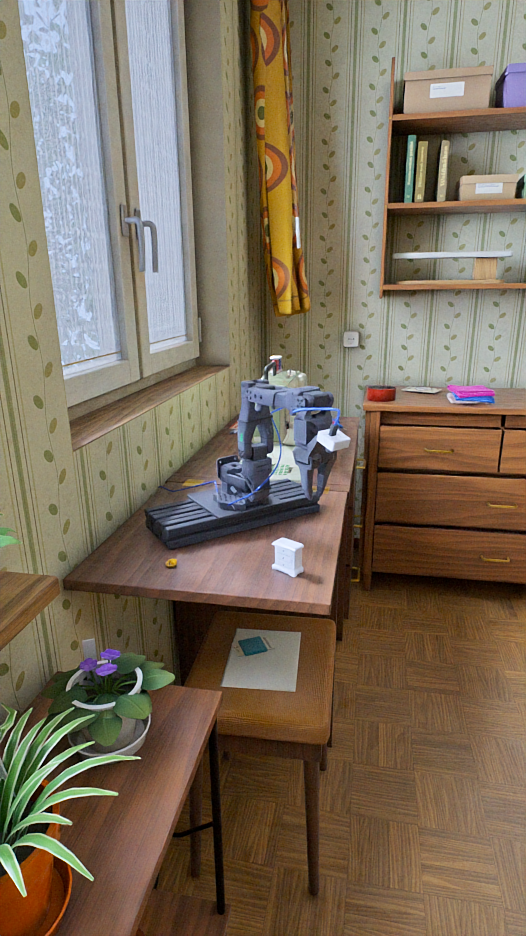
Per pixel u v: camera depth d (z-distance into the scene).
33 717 0.826
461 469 2.083
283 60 1.947
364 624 2.124
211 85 1.724
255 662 1.188
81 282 1.188
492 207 2.035
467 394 2.042
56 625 0.941
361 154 2.214
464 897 1.174
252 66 1.916
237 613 1.368
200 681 1.133
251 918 1.139
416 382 2.447
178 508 1.114
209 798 1.407
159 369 1.597
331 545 1.041
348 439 0.838
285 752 1.067
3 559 0.794
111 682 0.769
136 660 0.794
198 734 0.791
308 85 2.175
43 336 0.862
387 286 2.124
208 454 1.615
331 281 2.383
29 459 0.842
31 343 0.832
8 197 0.764
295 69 2.166
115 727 0.695
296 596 0.871
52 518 0.912
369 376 2.476
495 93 2.071
